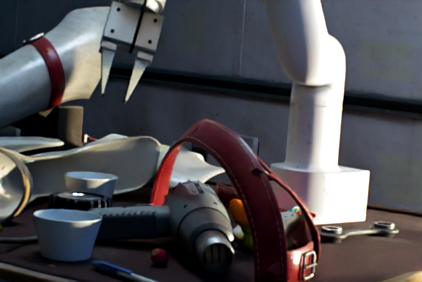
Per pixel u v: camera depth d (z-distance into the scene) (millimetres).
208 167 1588
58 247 1185
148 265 1205
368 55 2529
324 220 1591
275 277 1123
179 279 1146
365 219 1664
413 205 2409
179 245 1256
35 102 1753
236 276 1183
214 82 2984
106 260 1213
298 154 1617
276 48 1530
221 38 2994
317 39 1506
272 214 1130
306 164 1612
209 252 1168
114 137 1875
